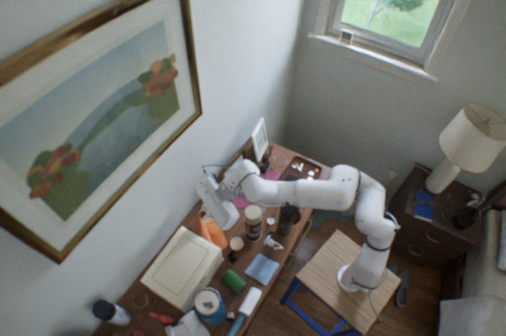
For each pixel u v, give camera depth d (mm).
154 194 947
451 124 1250
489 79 1153
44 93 439
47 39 395
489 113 1211
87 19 442
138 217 911
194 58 782
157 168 903
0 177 417
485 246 1385
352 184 781
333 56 1566
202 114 1017
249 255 1127
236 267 1094
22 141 434
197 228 1061
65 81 468
